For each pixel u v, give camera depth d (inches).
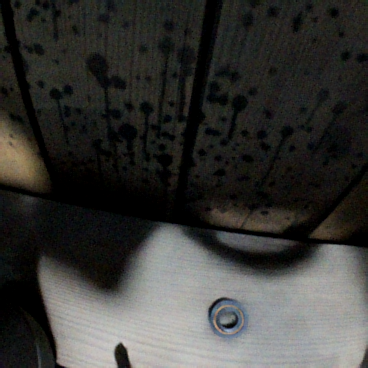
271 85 6.93
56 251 9.82
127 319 8.83
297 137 8.19
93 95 7.82
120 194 11.68
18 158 10.59
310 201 10.66
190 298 9.54
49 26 6.01
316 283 10.25
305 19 5.31
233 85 7.11
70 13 5.75
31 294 8.43
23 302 8.06
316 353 8.55
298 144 8.41
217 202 11.39
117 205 12.52
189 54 6.55
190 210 12.09
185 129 8.55
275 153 8.86
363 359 8.29
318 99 6.99
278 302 9.71
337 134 7.82
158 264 10.13
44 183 11.84
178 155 9.50
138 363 7.98
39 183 11.90
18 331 5.54
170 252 10.46
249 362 8.33
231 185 10.43
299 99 7.11
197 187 10.76
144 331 8.67
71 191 12.11
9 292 8.13
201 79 8.17
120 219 10.97
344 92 6.63
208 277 10.06
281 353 8.56
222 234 11.12
